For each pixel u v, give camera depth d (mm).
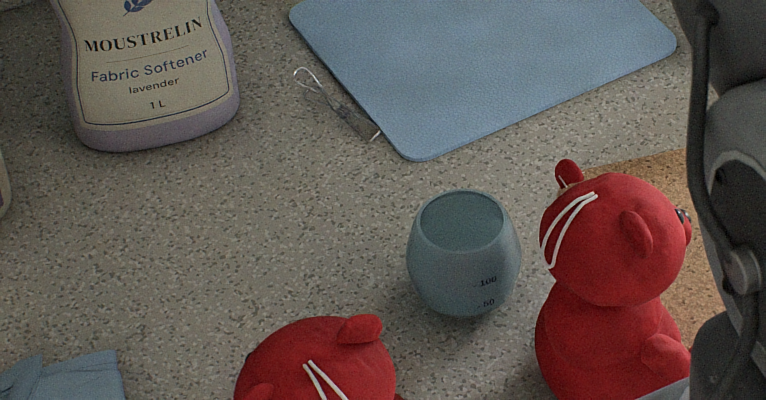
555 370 1106
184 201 1266
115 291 1211
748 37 638
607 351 1076
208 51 1264
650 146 1295
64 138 1309
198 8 1241
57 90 1344
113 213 1259
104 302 1205
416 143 1295
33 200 1268
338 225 1248
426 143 1295
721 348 706
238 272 1221
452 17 1386
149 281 1216
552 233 1053
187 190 1273
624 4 1393
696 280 1206
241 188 1273
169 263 1227
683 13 682
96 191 1273
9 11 1405
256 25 1389
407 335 1182
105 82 1251
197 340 1182
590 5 1393
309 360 971
